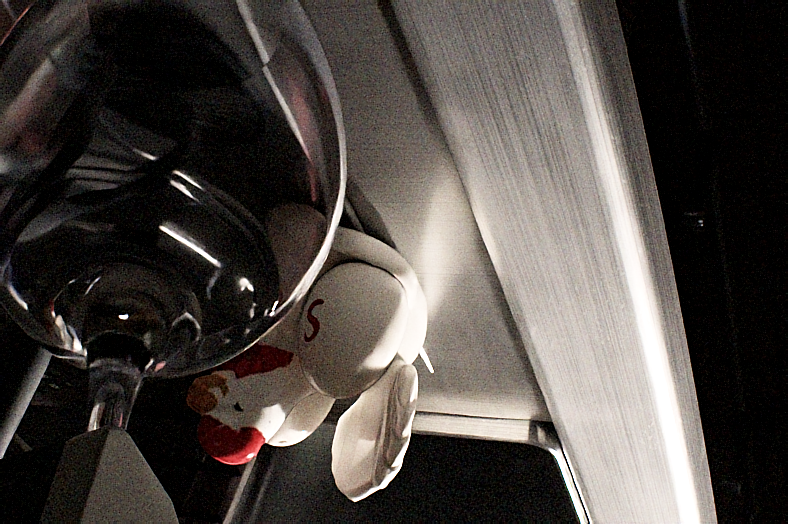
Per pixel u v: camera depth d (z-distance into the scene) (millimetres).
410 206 532
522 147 457
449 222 533
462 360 625
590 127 438
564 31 404
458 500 1168
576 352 561
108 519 110
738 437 1398
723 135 1643
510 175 473
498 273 533
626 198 468
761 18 1455
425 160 503
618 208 471
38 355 425
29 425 924
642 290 510
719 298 1576
